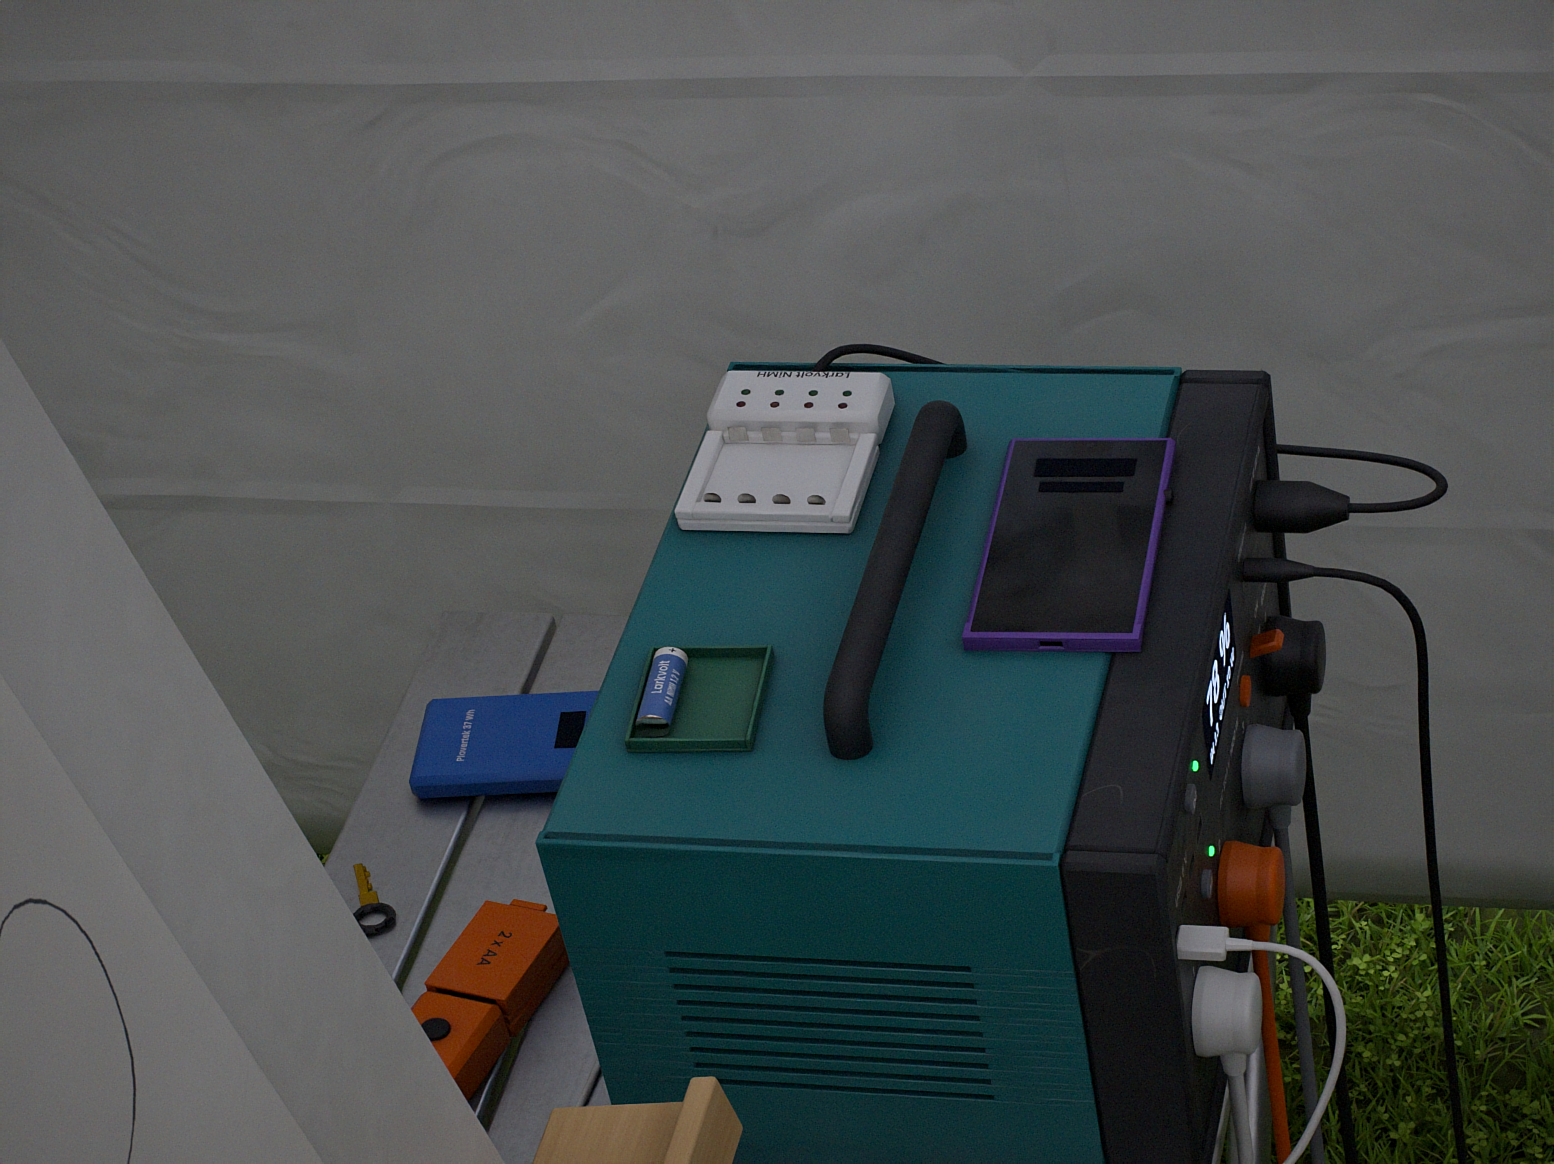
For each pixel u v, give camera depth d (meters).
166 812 1.158
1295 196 1.996
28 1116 1.068
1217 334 2.072
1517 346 2.037
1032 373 1.783
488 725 1.957
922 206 2.053
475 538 2.294
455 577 2.321
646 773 1.588
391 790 1.951
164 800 1.157
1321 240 2.012
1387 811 2.306
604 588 2.302
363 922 1.873
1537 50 1.904
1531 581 2.152
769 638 1.649
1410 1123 2.310
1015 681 1.604
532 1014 1.805
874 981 1.585
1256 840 1.799
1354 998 2.415
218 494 2.314
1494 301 2.018
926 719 1.592
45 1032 1.081
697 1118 1.346
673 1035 1.633
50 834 1.096
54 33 2.085
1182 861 1.578
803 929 1.567
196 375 2.247
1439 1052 2.387
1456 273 2.010
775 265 2.102
